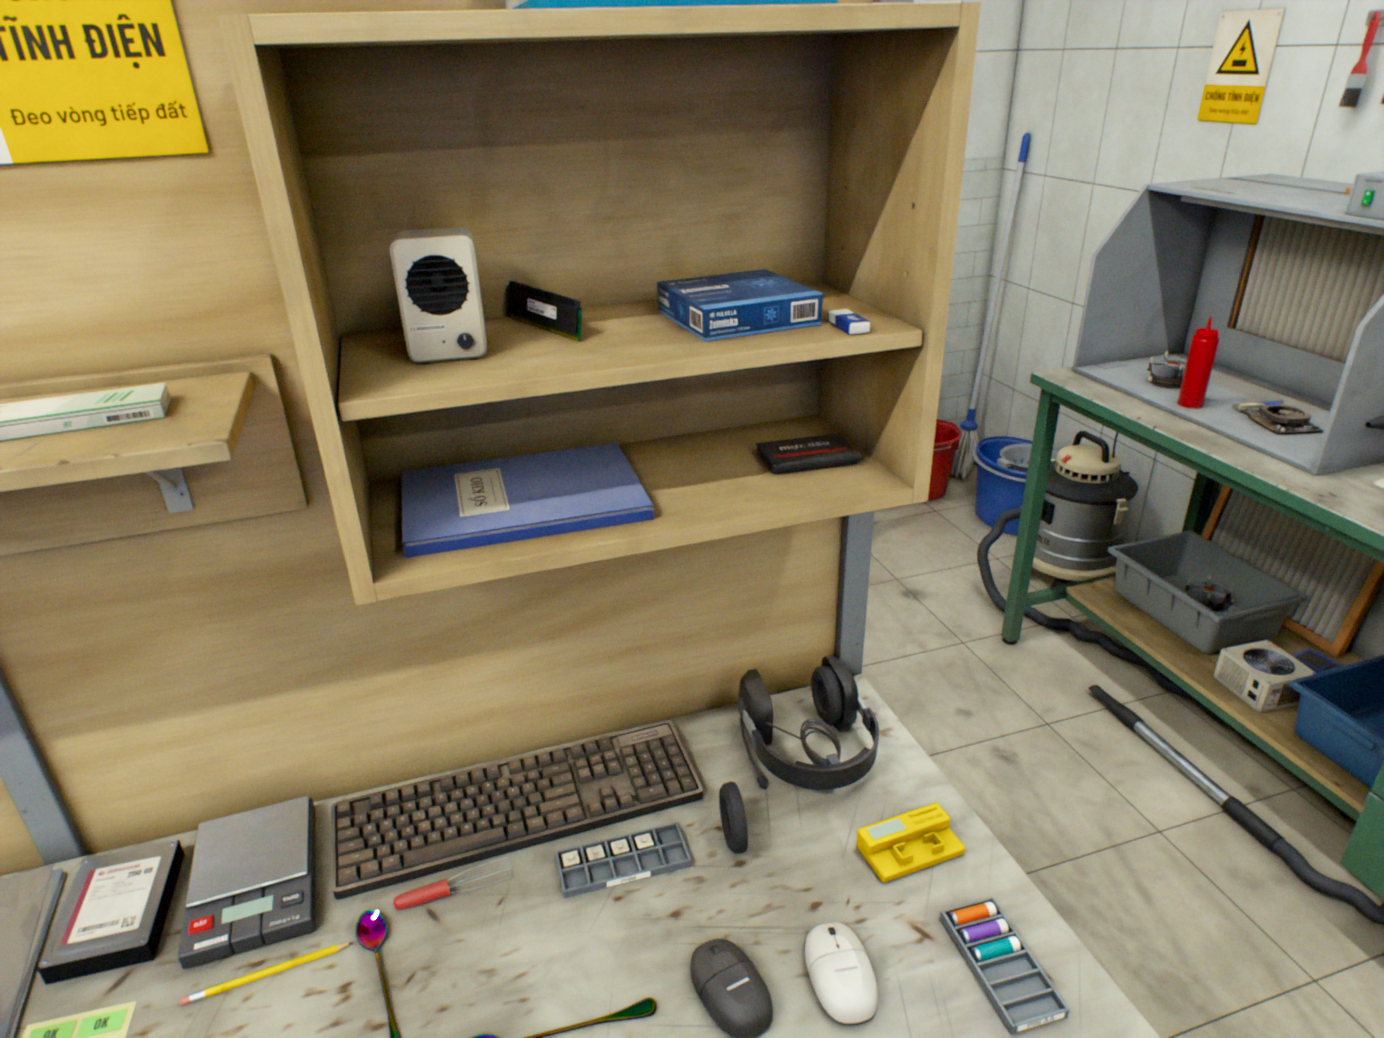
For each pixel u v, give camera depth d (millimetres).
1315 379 2121
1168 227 2278
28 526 901
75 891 997
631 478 947
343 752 1149
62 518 908
